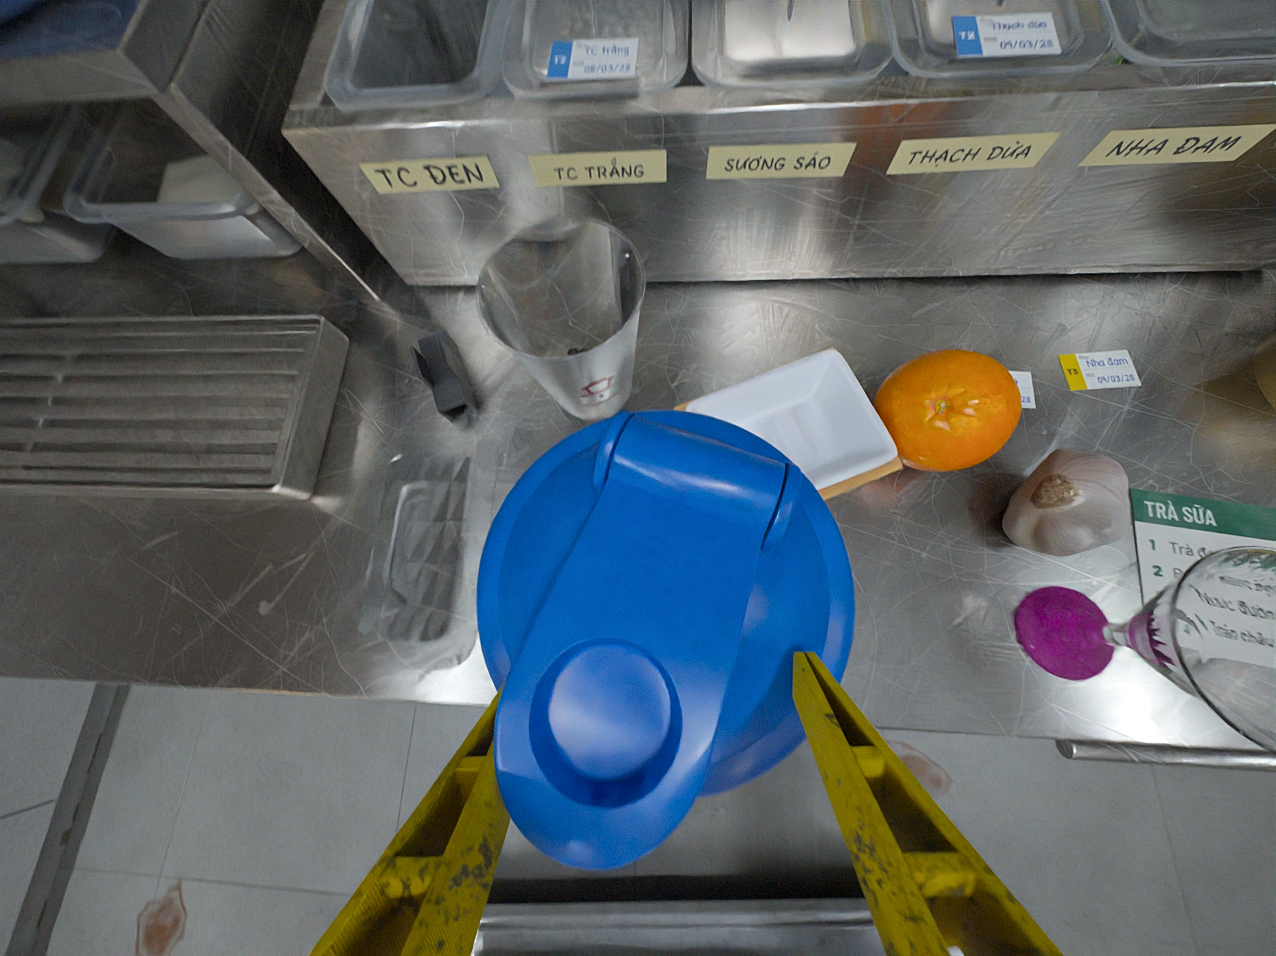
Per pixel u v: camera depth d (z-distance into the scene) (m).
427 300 0.383
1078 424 0.313
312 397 0.336
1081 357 0.326
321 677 0.303
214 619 0.319
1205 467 0.299
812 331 0.348
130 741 1.166
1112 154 0.248
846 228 0.304
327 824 1.080
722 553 0.079
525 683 0.070
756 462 0.083
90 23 0.207
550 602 0.074
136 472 0.325
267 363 0.343
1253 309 0.327
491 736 0.077
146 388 0.345
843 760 0.063
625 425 0.089
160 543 0.339
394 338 0.375
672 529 0.081
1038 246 0.313
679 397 0.341
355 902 0.051
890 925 0.051
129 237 0.429
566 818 0.064
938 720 0.270
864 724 0.068
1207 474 0.297
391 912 0.055
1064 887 0.946
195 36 0.233
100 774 1.149
